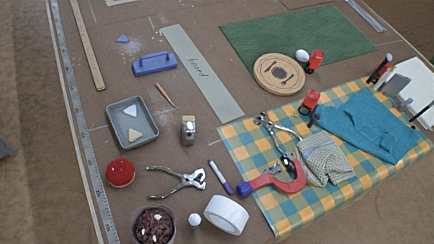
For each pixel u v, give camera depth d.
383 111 1.013
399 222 1.706
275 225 0.738
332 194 0.803
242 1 1.308
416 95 1.072
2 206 1.518
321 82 1.064
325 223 1.663
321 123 0.933
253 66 1.067
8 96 1.931
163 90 0.950
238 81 1.021
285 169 0.842
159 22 1.160
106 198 0.741
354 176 0.844
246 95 0.988
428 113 1.025
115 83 0.959
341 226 1.661
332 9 1.354
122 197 0.747
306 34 1.215
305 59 1.083
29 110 1.886
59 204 1.566
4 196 1.550
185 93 0.965
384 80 1.012
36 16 2.430
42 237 1.457
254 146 0.876
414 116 0.978
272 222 0.743
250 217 0.753
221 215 0.644
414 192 1.835
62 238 1.468
